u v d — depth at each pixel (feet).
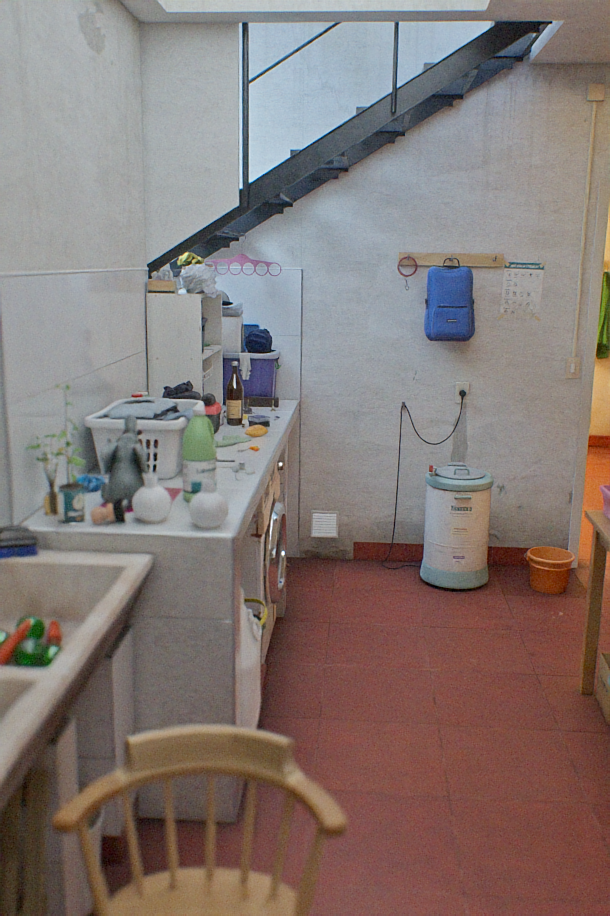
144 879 5.980
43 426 8.962
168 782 5.938
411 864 8.255
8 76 7.898
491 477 15.057
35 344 8.680
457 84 13.782
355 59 14.670
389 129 14.752
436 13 11.622
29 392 8.560
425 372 15.742
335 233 15.319
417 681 11.843
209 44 12.301
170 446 10.031
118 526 8.374
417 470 16.151
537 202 14.963
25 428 8.485
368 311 15.576
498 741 10.390
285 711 11.011
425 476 16.165
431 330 14.929
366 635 13.269
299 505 16.457
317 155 12.662
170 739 5.908
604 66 14.418
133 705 8.503
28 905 6.315
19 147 8.192
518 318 15.409
